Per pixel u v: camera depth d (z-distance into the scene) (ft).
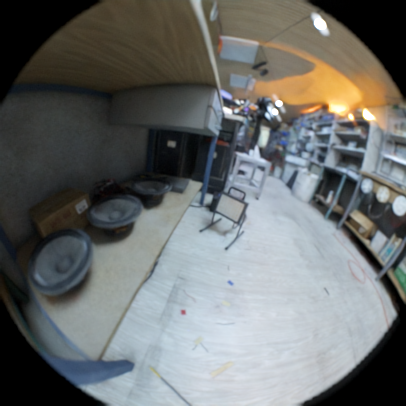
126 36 0.286
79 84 0.727
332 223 4.405
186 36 0.385
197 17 0.215
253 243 2.631
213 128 1.876
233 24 1.923
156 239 1.430
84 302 0.546
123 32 0.238
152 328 0.942
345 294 1.221
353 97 2.541
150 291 1.373
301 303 1.324
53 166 0.977
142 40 0.372
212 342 0.904
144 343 0.750
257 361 0.644
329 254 2.428
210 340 0.926
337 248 2.681
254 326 1.091
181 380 0.438
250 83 7.182
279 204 5.072
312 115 7.214
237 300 1.454
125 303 0.702
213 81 1.085
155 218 1.779
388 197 1.328
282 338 0.870
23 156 0.461
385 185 1.492
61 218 0.860
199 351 0.790
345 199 4.992
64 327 0.270
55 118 0.740
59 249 0.634
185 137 3.564
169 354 0.705
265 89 7.606
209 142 3.837
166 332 0.940
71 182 1.372
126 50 0.444
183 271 1.787
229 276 1.825
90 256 0.674
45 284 0.311
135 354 0.596
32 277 0.259
